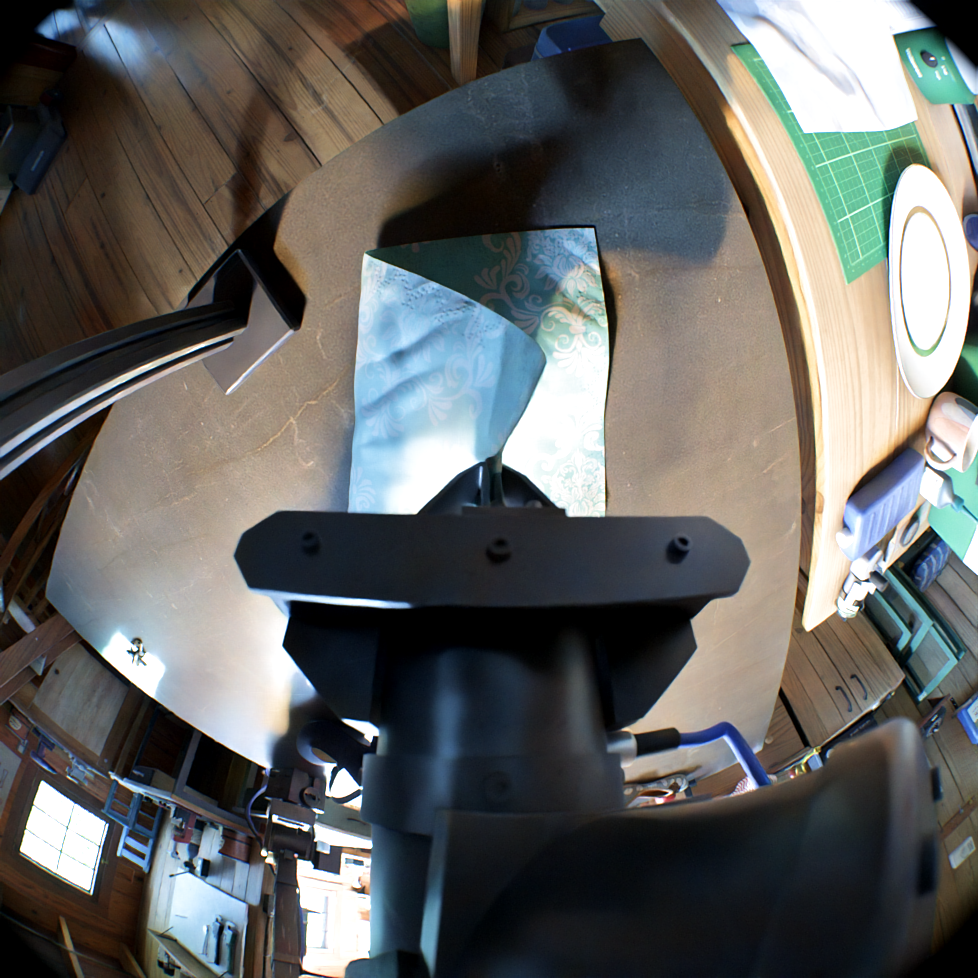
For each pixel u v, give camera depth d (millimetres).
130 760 1419
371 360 169
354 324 180
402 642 84
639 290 177
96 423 858
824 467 291
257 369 186
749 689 443
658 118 121
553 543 74
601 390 197
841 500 308
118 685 1398
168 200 590
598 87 113
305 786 499
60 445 908
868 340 213
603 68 105
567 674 75
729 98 124
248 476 221
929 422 245
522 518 79
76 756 836
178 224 641
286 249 154
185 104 418
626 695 82
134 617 297
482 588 67
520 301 172
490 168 142
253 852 982
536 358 122
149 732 1384
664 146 131
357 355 174
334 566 69
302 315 174
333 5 329
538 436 213
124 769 1325
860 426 260
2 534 1103
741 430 223
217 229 681
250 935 570
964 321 160
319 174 135
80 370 67
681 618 94
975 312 157
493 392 145
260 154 590
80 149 333
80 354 65
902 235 141
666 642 91
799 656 1241
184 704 403
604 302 173
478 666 72
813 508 382
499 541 72
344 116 572
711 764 676
